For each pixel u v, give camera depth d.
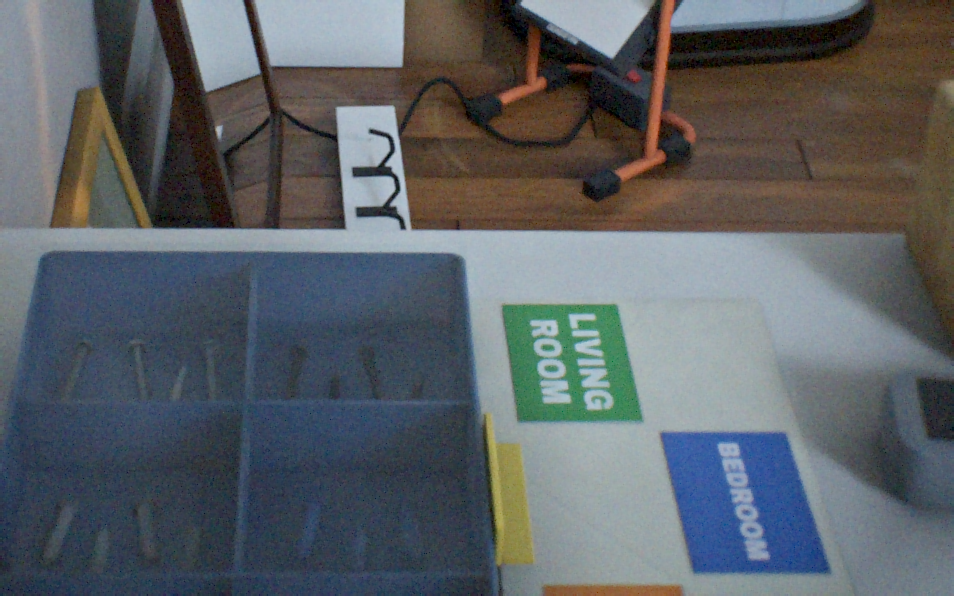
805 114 2.365
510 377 0.824
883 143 2.315
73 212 1.539
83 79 1.743
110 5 1.960
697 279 0.885
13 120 1.352
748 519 0.757
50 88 1.533
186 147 2.278
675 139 2.273
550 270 0.888
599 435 0.796
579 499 0.765
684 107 2.372
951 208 0.847
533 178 2.239
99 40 1.865
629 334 0.850
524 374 0.825
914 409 0.771
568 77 2.399
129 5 2.152
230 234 0.906
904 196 2.226
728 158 2.282
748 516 0.759
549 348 0.839
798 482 0.775
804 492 0.771
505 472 0.735
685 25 2.412
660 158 2.252
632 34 2.161
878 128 2.342
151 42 2.150
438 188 2.219
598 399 0.813
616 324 0.854
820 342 0.850
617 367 0.830
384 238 0.906
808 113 2.367
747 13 2.416
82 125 1.645
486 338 0.845
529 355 0.835
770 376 0.829
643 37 2.163
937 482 0.756
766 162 2.277
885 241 0.913
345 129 2.276
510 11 2.514
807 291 0.880
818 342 0.850
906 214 2.197
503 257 0.896
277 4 2.391
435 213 2.178
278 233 0.907
